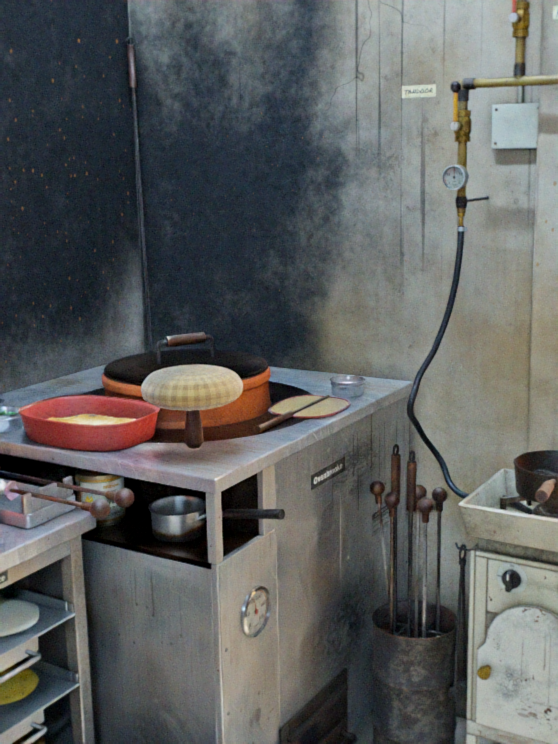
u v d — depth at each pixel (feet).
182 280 9.632
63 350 9.045
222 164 9.149
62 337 9.019
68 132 8.845
